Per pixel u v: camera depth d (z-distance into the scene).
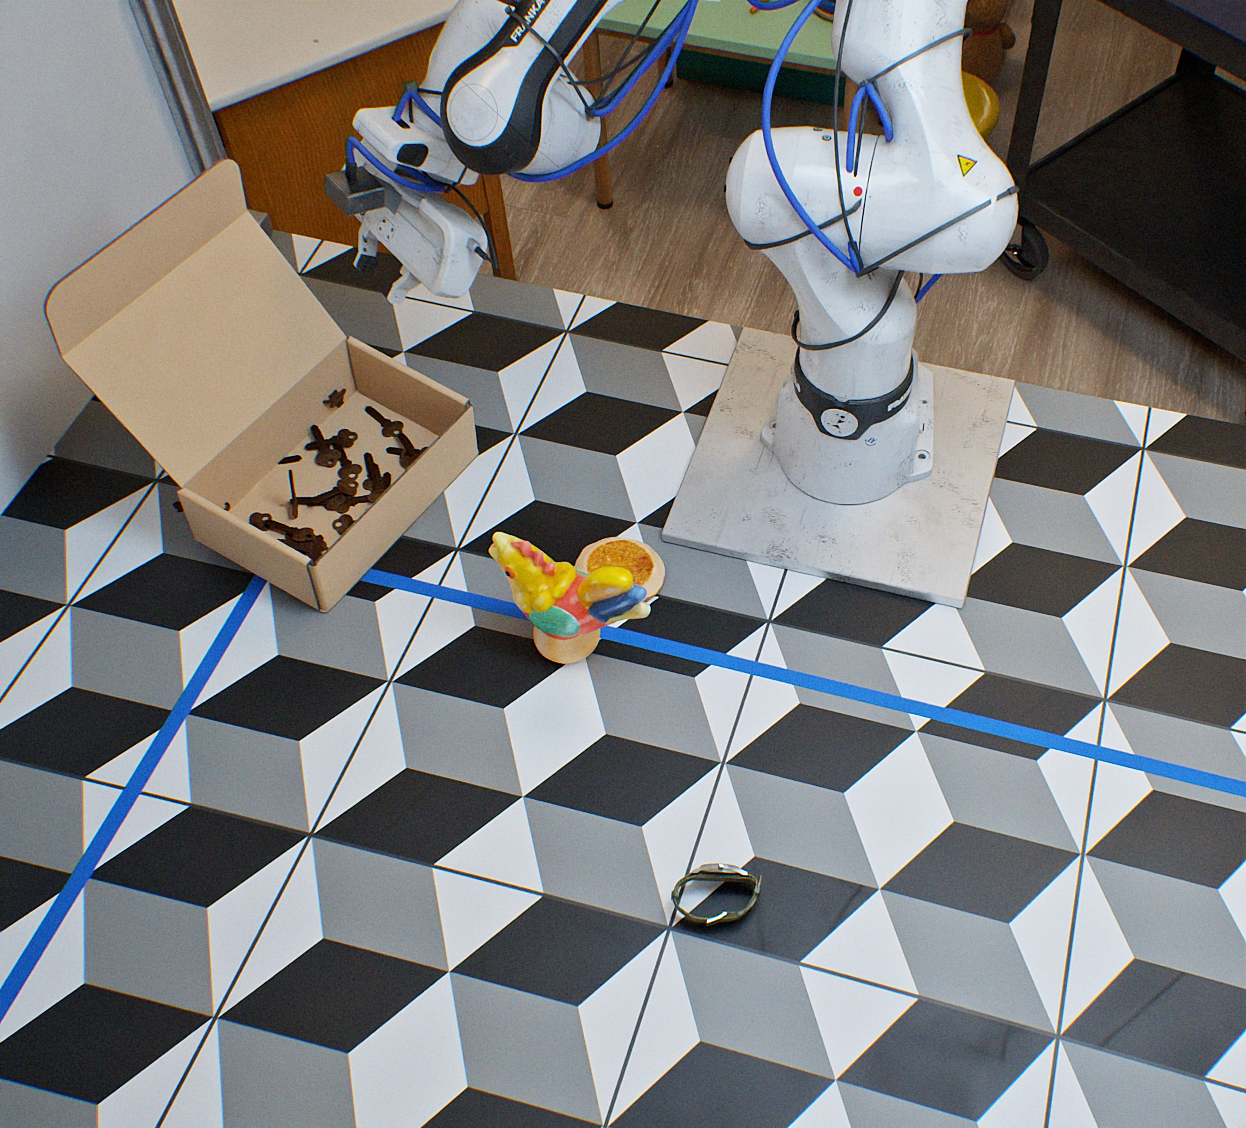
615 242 3.031
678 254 3.011
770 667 1.419
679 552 1.504
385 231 1.524
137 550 1.500
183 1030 1.207
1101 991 1.230
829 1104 1.172
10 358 1.488
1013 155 2.784
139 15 1.560
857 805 1.330
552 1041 1.200
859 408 1.428
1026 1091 1.180
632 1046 1.198
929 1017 1.214
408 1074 1.185
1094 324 2.894
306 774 1.346
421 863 1.293
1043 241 2.889
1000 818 1.324
